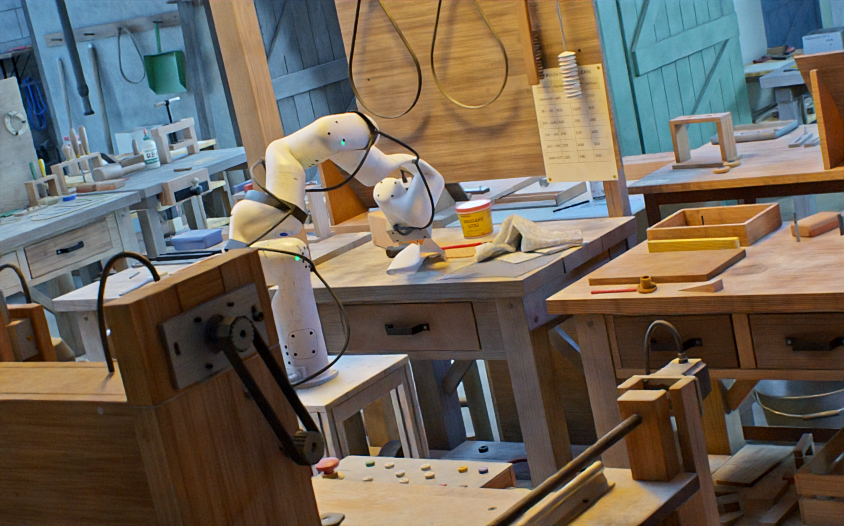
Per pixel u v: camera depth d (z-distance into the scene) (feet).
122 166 23.414
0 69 36.158
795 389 15.118
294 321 11.301
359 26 14.696
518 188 16.555
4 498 5.689
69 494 5.469
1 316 6.343
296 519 5.506
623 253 13.763
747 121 26.381
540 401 12.729
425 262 13.491
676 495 6.998
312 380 11.383
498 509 7.433
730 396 13.606
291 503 5.489
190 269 5.279
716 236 12.668
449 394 15.181
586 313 12.070
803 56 12.971
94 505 5.408
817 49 20.479
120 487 5.302
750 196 13.607
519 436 15.780
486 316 12.812
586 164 13.713
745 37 27.529
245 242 11.439
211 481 5.196
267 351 5.237
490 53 13.956
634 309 11.813
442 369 15.215
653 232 12.986
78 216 20.660
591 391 12.414
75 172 24.490
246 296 5.311
